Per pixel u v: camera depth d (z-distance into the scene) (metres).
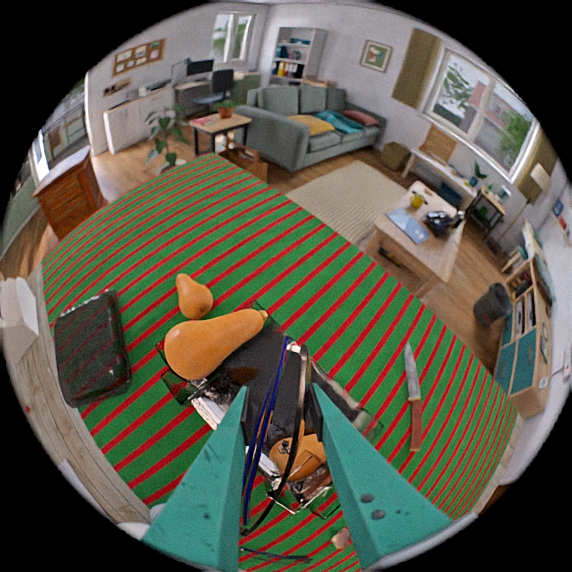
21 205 1.069
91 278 0.440
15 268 1.024
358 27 1.498
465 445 0.354
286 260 0.557
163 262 0.501
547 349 0.784
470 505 0.226
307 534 0.238
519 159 1.497
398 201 1.487
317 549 0.210
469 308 1.653
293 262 0.557
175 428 0.327
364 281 0.562
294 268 0.549
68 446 0.206
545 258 1.412
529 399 0.682
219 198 0.644
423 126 2.300
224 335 0.231
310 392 0.115
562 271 0.973
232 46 2.309
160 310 0.440
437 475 0.314
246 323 0.239
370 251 1.469
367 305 0.526
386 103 2.408
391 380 0.437
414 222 1.376
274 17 1.830
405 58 1.576
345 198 2.085
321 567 0.166
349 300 0.526
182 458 0.298
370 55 1.885
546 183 1.041
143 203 0.598
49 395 0.252
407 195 1.571
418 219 1.419
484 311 1.511
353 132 2.146
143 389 0.350
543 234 1.561
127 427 0.299
